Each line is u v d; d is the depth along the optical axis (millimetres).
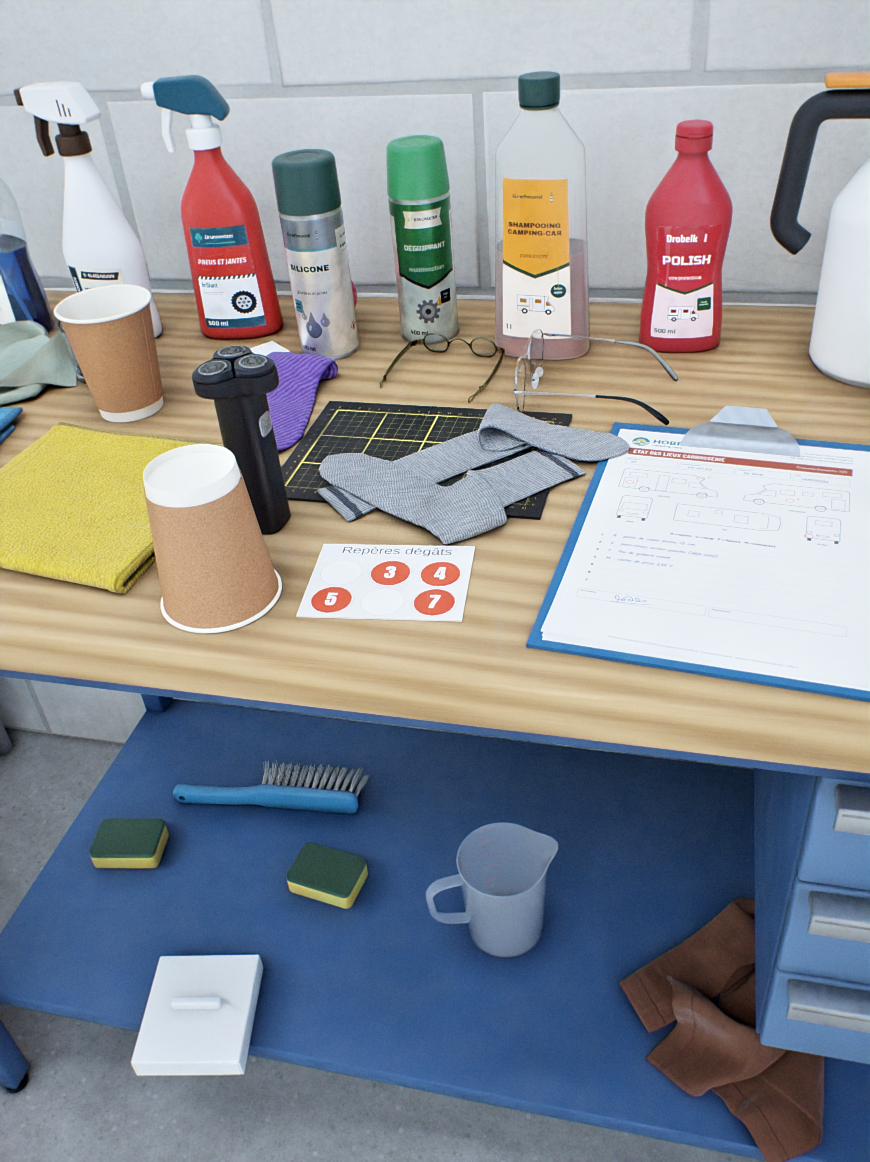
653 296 1002
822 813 712
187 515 667
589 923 1300
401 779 1520
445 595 728
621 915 1307
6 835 1746
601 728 651
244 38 1090
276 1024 1219
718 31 983
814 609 684
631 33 1001
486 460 871
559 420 926
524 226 963
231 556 693
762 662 645
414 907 1338
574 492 830
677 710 627
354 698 688
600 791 1475
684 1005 1135
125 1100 1359
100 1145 1314
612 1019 1195
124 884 1401
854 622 670
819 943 799
